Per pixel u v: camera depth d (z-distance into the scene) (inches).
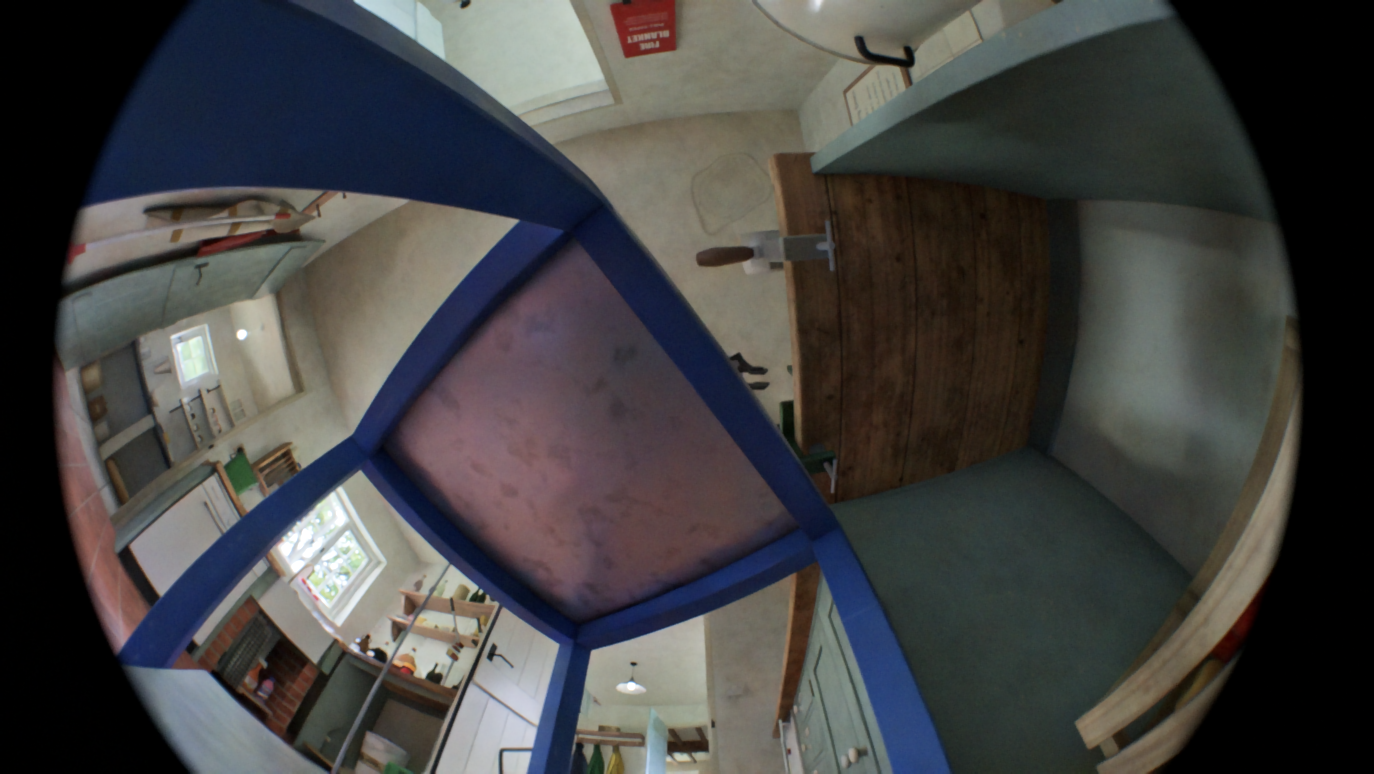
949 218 16.46
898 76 26.24
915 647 11.32
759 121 60.54
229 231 20.75
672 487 14.63
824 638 23.96
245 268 35.60
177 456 36.76
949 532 17.21
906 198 16.30
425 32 33.44
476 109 2.76
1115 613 5.74
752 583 14.84
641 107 53.51
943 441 21.64
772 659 65.29
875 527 19.80
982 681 7.99
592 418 13.59
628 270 10.35
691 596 15.68
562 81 56.91
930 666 10.05
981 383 20.08
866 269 17.89
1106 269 11.49
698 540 15.67
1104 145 3.89
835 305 18.65
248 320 72.52
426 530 14.34
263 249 36.27
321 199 39.08
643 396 13.26
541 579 17.02
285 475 57.53
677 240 69.87
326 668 36.95
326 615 55.12
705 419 13.55
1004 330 18.68
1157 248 6.32
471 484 14.89
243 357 77.92
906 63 12.01
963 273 17.58
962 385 20.15
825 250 15.97
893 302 18.46
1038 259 16.66
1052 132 5.05
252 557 5.29
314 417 72.56
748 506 14.97
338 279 70.34
